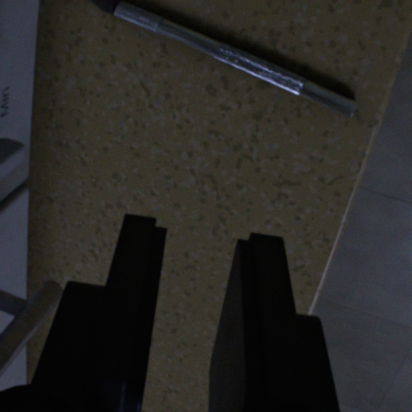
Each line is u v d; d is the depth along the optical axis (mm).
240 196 310
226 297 104
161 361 382
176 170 314
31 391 65
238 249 98
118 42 290
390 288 1361
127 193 329
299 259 317
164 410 404
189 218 325
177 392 391
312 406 77
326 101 265
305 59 267
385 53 256
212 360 111
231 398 80
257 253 94
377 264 1342
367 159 282
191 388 386
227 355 91
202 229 326
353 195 292
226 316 100
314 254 313
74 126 319
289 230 311
